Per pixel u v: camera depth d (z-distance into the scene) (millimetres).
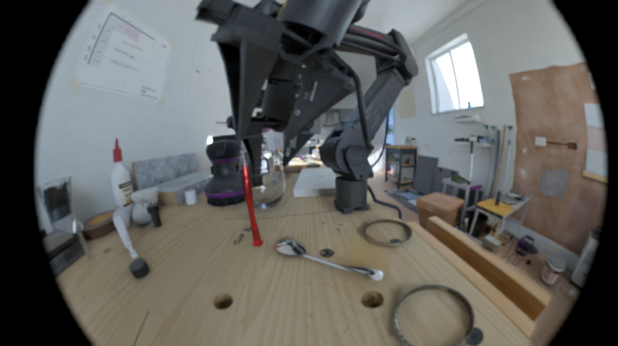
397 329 67
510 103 887
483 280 80
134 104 268
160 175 385
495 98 1095
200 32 518
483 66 1112
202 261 142
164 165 407
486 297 61
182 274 112
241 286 118
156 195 247
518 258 575
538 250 414
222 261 149
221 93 913
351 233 217
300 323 85
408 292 98
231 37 57
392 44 148
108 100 153
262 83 86
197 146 697
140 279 76
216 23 56
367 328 77
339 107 6563
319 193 387
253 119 225
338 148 242
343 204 282
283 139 6060
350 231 222
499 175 1202
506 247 789
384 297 104
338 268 149
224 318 78
